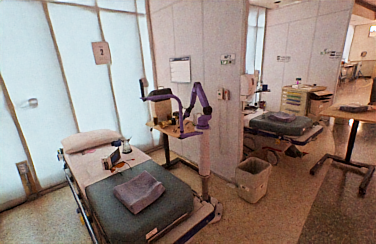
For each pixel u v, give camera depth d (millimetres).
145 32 3080
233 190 2408
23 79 2248
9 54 2140
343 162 2799
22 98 2273
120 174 1713
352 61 11264
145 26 3061
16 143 2319
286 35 4946
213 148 2661
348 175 2594
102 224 1257
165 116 2715
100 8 2608
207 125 1782
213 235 1817
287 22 4864
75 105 2632
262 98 5829
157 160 3271
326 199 2194
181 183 1527
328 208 2070
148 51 3175
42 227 2064
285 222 1919
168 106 2718
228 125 2350
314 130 2754
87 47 2595
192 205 1382
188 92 2790
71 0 2396
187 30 2509
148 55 3188
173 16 2651
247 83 1953
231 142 2379
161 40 2997
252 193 2124
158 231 1208
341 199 2187
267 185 2468
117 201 1375
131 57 3008
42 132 2457
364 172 2643
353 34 10993
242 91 2020
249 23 4796
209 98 2488
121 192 1366
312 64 4667
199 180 2648
